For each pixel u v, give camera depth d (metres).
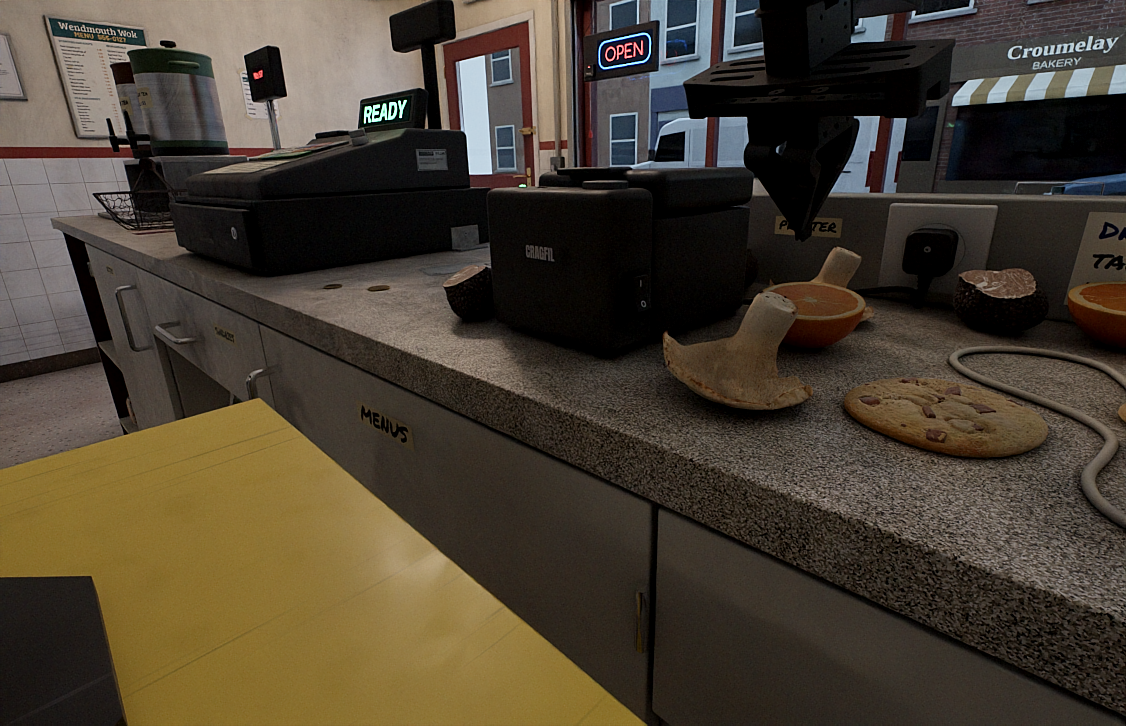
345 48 4.070
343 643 0.197
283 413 0.703
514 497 0.389
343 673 0.185
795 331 0.395
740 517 0.258
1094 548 0.201
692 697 0.314
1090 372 0.361
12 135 2.913
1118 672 0.174
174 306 0.984
